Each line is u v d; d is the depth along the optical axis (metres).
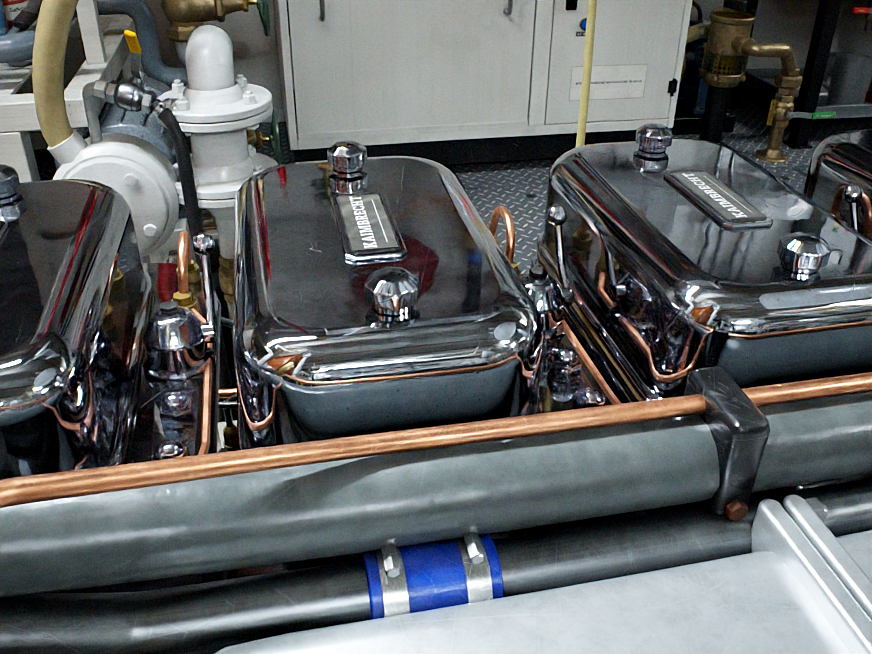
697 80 2.295
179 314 0.519
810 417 0.420
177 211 1.203
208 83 1.147
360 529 0.370
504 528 0.392
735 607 0.360
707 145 0.668
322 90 1.822
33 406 0.387
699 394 0.416
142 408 0.503
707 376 0.420
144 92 1.112
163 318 0.515
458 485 0.378
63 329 0.420
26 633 0.333
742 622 0.353
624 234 0.537
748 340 0.455
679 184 0.585
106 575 0.338
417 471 0.379
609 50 1.912
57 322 0.423
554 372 0.531
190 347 0.518
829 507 0.422
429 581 0.376
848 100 2.261
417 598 0.374
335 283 0.458
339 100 1.842
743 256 0.494
